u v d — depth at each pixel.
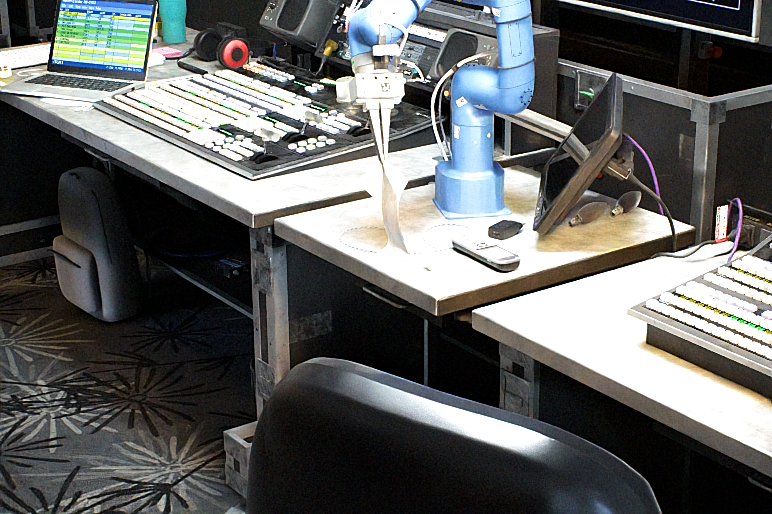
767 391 2.088
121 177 4.622
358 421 1.280
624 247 2.686
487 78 2.743
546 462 1.193
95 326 4.300
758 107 3.043
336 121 3.364
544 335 2.305
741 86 3.576
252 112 3.453
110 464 3.510
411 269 2.581
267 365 3.056
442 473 1.230
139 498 3.357
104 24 3.908
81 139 3.482
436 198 2.917
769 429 2.000
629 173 2.614
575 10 3.997
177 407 3.795
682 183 3.060
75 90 3.763
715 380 2.146
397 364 3.223
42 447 3.593
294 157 3.146
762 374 2.090
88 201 4.165
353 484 1.296
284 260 2.968
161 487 3.404
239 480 3.094
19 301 4.486
